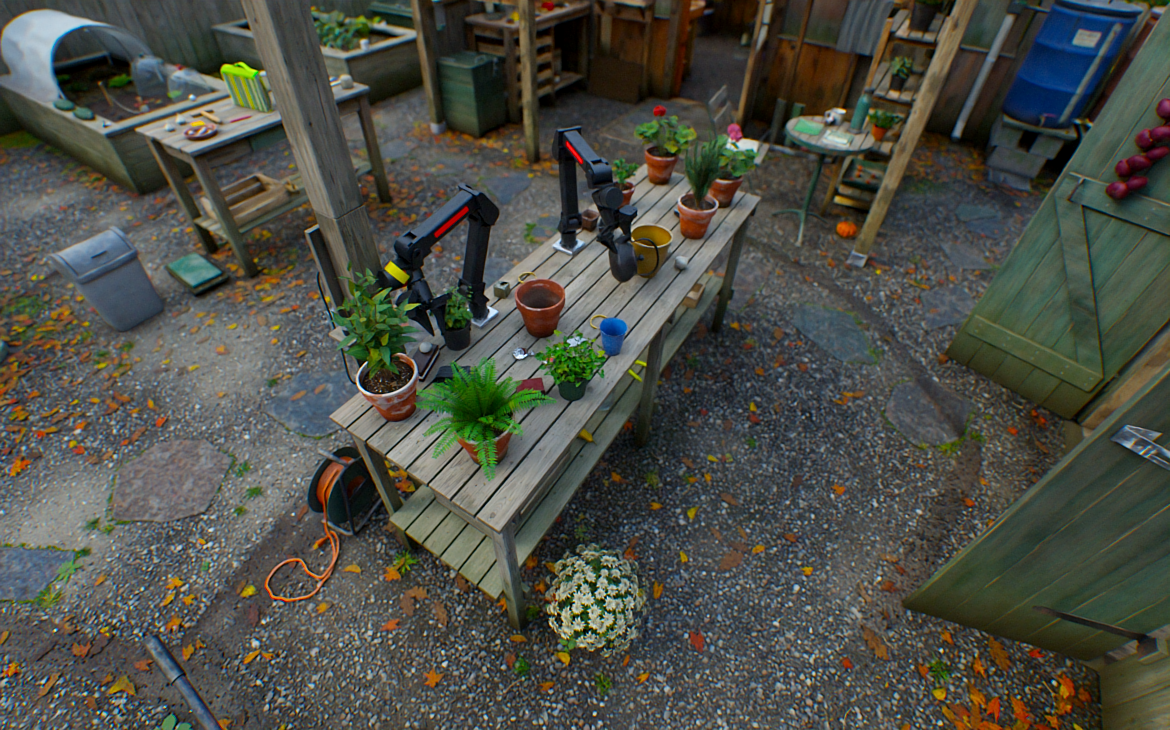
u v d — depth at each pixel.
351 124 4.990
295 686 1.629
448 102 4.681
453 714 1.588
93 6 4.990
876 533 2.041
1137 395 1.037
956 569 1.573
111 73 4.899
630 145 4.707
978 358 2.625
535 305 1.703
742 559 1.962
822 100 4.771
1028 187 4.282
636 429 2.409
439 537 1.697
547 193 4.029
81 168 4.287
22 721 1.525
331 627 1.762
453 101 4.642
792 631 1.775
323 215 1.245
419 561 1.941
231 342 2.777
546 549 1.982
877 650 1.723
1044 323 2.333
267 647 1.710
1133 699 1.476
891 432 2.408
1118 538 1.288
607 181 1.632
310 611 1.796
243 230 3.113
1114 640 1.551
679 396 2.550
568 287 1.862
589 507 2.114
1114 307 2.111
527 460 1.336
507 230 3.617
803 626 1.791
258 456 2.257
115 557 1.911
